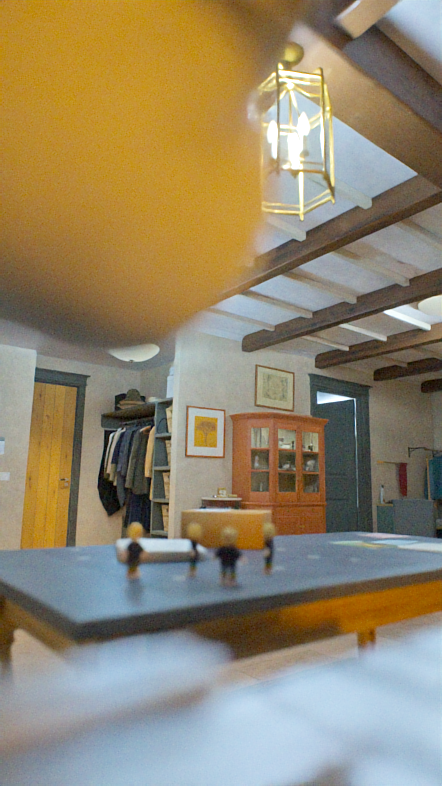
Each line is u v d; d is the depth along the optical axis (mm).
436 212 3409
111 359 239
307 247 3667
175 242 180
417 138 2287
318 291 4658
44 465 6754
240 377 6168
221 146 178
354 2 1754
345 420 7664
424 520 6033
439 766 181
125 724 164
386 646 3224
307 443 6593
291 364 6740
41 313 180
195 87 151
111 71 131
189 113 155
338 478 7596
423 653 312
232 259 210
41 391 6864
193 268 196
